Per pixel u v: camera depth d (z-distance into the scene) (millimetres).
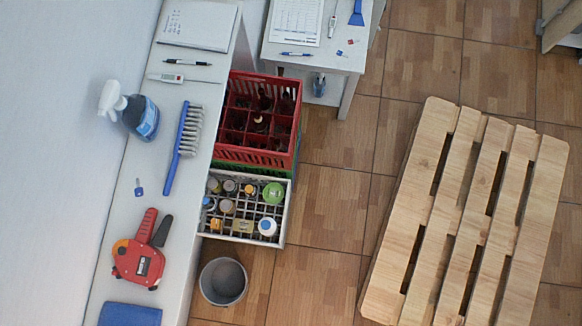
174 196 1121
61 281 929
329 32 1757
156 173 1135
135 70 1144
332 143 2352
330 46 1760
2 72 665
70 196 918
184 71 1199
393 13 2527
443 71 2443
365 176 2311
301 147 2348
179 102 1178
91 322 1052
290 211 2271
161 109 1174
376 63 2456
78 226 970
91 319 1053
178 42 1206
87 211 1001
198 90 1186
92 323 1051
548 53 2467
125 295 1066
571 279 2184
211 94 1183
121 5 1012
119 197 1121
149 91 1186
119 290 1069
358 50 1755
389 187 2297
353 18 1784
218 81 1191
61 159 864
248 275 2200
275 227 1798
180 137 1120
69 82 851
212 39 1208
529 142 2201
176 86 1189
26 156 754
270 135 1718
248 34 1565
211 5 1232
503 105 2396
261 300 2172
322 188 2298
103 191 1067
